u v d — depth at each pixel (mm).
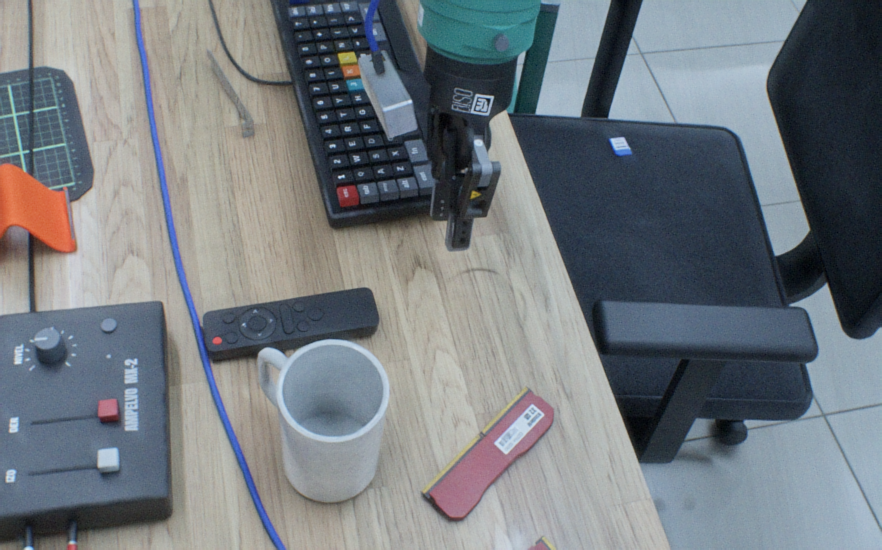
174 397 832
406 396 856
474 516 798
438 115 862
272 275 915
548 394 872
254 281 909
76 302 876
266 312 869
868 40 1182
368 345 882
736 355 1017
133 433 767
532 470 827
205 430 817
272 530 768
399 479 810
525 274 946
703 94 2266
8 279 883
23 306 868
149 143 993
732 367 1257
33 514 724
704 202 1405
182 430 815
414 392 859
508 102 831
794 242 2031
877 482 1725
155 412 779
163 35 1086
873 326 1153
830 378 1843
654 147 1468
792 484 1706
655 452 1201
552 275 949
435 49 799
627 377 1234
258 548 764
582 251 1341
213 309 887
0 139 972
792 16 2469
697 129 1515
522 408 852
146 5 1112
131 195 952
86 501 732
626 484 829
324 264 929
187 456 803
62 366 794
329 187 957
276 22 1104
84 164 965
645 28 2381
